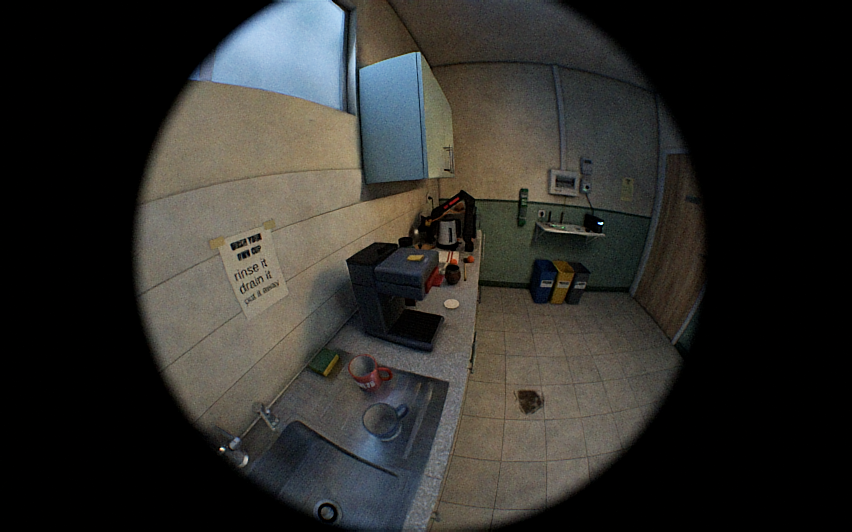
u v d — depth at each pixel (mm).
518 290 2288
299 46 342
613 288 1826
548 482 396
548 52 967
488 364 1344
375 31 600
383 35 675
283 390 387
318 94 512
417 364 526
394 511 141
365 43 570
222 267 273
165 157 119
